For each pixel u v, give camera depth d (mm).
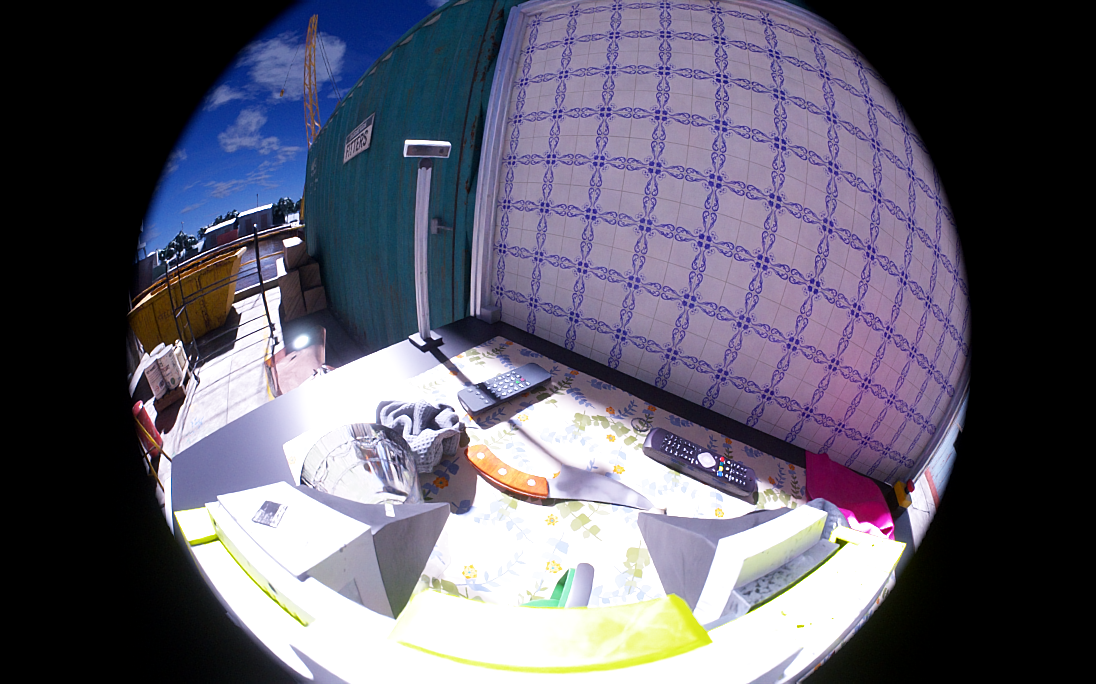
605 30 282
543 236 562
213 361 1157
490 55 477
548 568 205
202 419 648
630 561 213
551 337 641
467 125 615
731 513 256
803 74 121
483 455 312
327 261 2229
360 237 1460
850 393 268
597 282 529
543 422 404
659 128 348
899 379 172
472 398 400
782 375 363
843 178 179
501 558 209
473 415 380
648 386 526
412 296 1207
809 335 314
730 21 136
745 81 211
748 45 155
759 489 285
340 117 1377
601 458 351
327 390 367
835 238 234
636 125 367
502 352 574
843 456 284
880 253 171
